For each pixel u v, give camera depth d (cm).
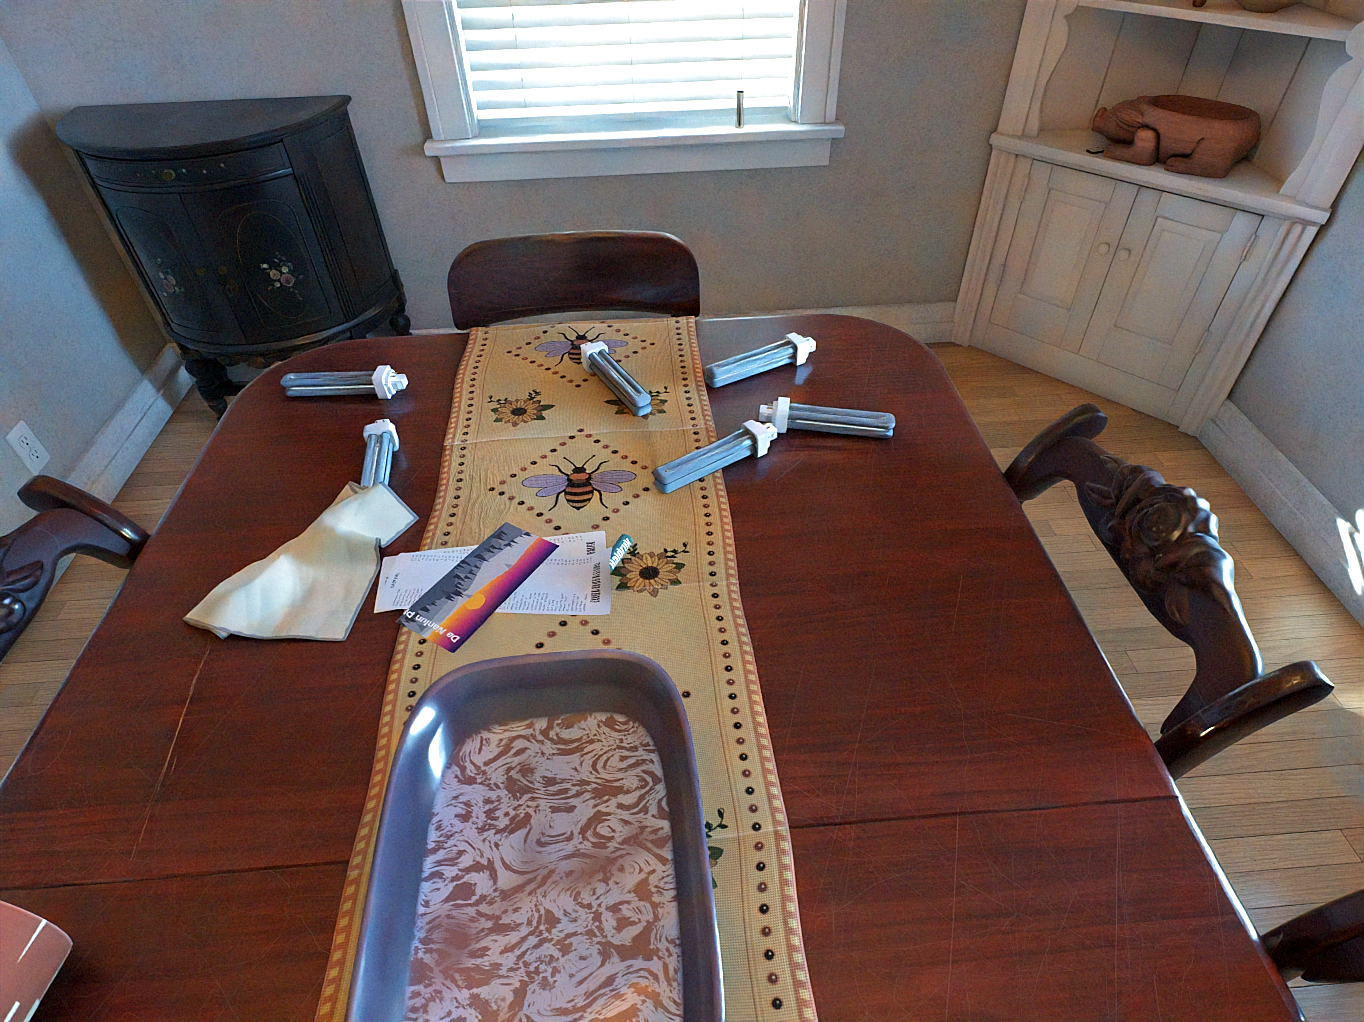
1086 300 219.5
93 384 205.1
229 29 184.2
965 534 84.5
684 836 58.4
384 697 70.7
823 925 56.3
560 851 59.5
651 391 104.8
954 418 99.4
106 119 181.8
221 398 223.6
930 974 53.9
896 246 233.1
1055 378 238.1
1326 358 175.9
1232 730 64.6
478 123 202.4
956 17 193.2
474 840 60.3
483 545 84.4
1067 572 181.3
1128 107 191.3
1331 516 175.5
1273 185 181.2
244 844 61.5
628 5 189.7
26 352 183.7
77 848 61.5
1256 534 188.9
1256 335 193.3
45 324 190.0
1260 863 133.0
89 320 205.1
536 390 105.5
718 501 88.7
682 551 83.3
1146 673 161.0
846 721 68.3
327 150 187.0
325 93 194.8
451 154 201.2
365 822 62.3
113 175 173.6
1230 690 65.2
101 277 210.7
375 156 205.6
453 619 77.1
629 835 60.3
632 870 58.4
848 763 65.4
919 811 62.3
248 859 60.6
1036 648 73.5
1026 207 217.8
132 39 184.2
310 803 63.8
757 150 209.7
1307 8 170.8
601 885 57.6
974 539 83.9
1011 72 201.0
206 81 191.2
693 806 57.8
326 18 184.1
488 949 54.7
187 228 179.7
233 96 193.8
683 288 120.0
